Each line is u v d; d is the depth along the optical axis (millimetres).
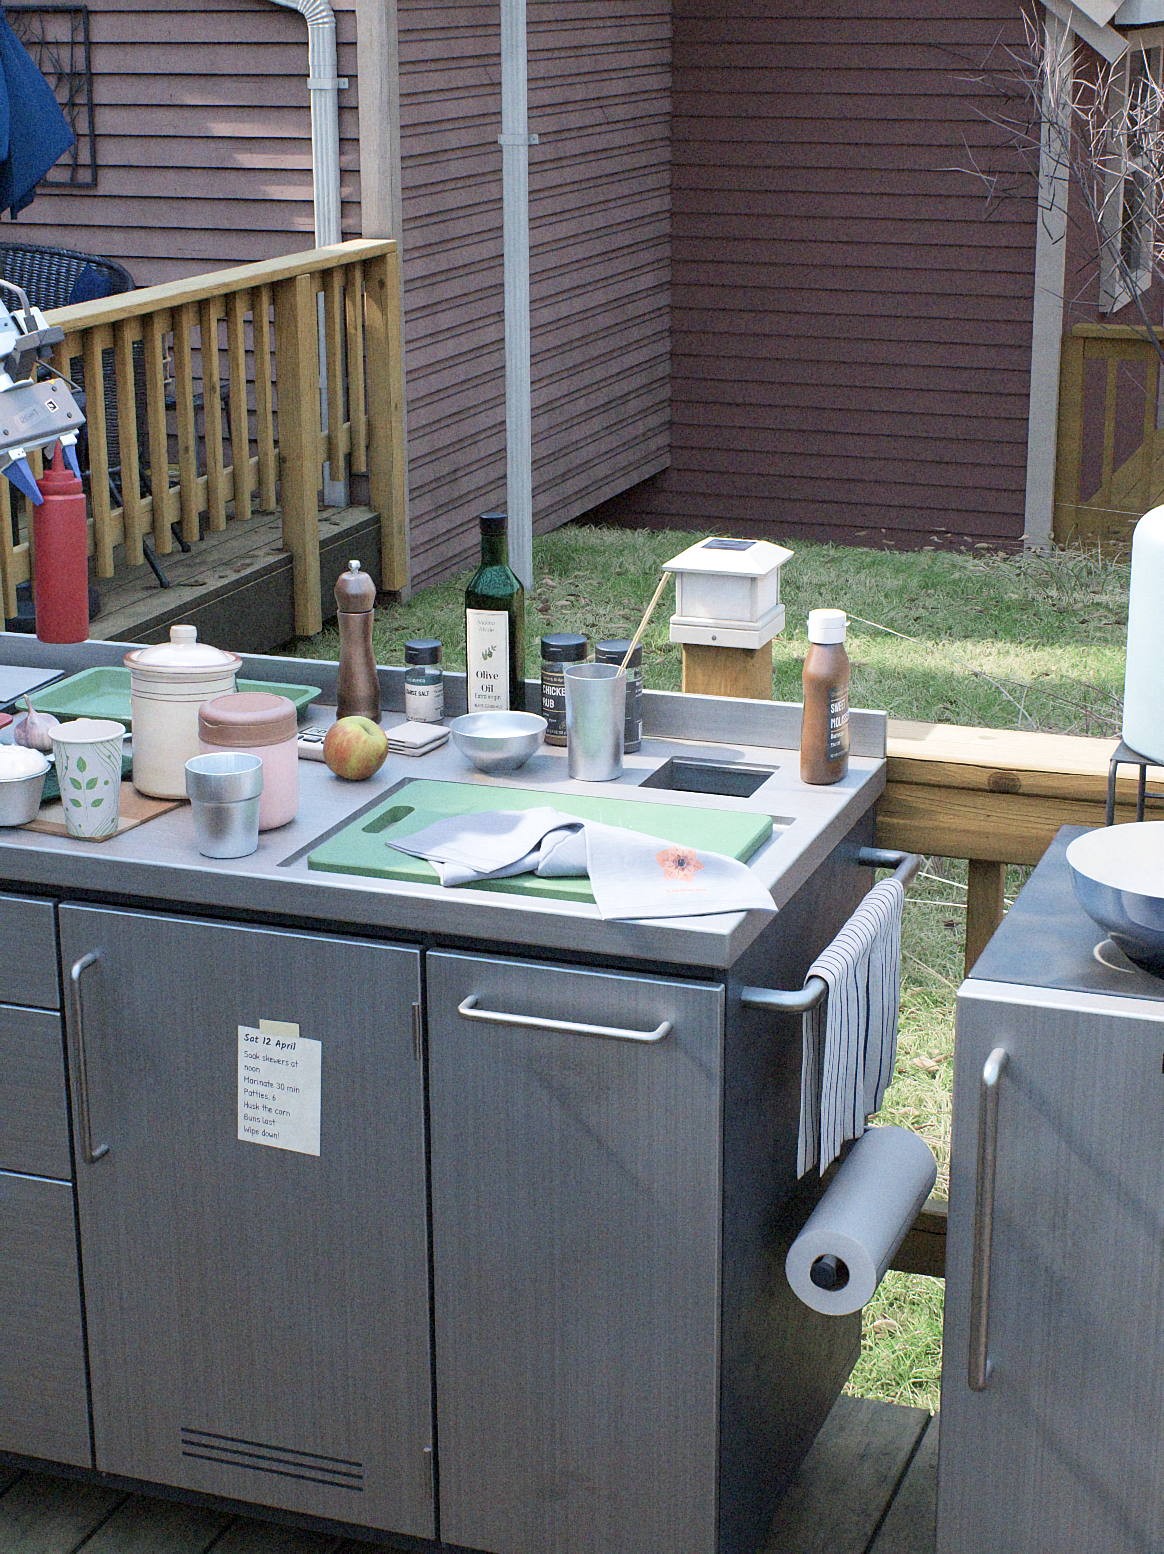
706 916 2586
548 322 10346
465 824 2788
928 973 5913
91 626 7511
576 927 2602
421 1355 2819
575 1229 2710
